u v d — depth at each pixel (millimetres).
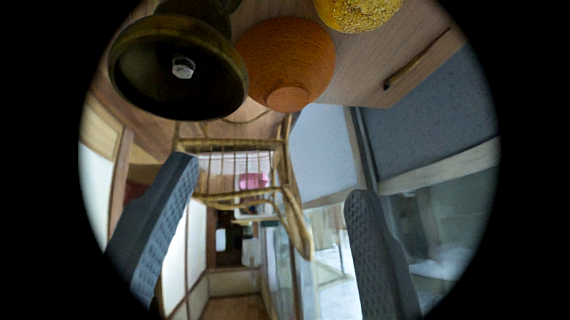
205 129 1298
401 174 442
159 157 1888
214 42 69
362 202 92
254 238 4443
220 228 7303
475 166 272
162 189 66
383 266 68
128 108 1043
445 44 194
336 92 279
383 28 178
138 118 1161
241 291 3979
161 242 61
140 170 2255
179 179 71
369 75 247
